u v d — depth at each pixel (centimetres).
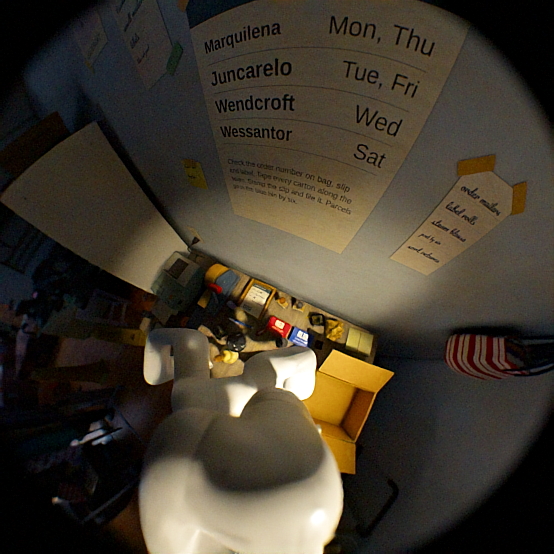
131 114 14.8
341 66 5.2
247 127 14.6
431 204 11.0
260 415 7.2
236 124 14.6
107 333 62.4
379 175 12.7
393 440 37.2
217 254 72.0
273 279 62.7
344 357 36.5
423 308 26.1
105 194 27.7
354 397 41.1
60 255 86.2
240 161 20.4
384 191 13.9
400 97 5.1
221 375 48.5
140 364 115.8
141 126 17.7
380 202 15.5
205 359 24.2
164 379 28.0
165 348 31.5
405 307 30.3
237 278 67.2
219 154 20.4
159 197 46.2
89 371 82.1
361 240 22.8
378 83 5.1
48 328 60.8
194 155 22.4
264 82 8.7
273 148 16.3
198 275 60.9
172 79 8.9
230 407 15.3
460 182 6.8
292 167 17.8
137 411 87.4
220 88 10.1
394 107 6.1
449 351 20.7
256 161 19.3
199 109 13.4
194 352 22.9
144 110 14.0
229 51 5.8
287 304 60.2
